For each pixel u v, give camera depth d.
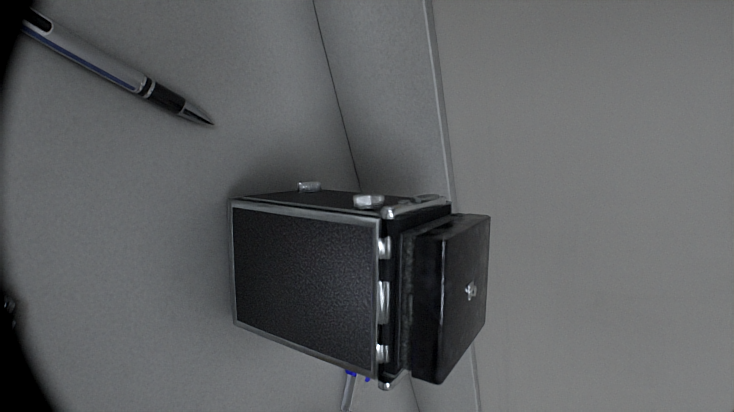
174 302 0.188
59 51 0.127
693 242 0.241
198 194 0.198
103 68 0.142
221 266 0.214
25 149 0.123
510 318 0.354
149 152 0.172
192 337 0.198
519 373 0.389
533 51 0.231
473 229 0.178
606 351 0.322
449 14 0.243
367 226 0.161
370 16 0.251
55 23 0.122
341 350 0.173
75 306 0.143
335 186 0.305
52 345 0.133
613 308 0.297
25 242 0.124
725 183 0.214
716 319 0.259
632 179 0.241
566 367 0.354
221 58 0.204
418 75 0.257
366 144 0.307
